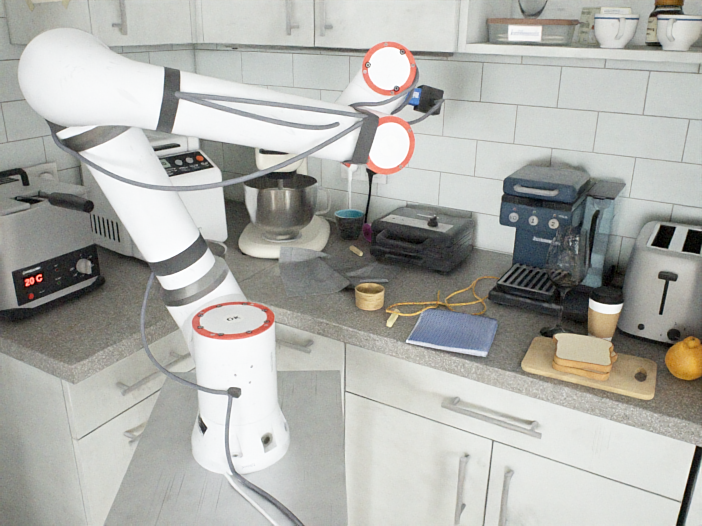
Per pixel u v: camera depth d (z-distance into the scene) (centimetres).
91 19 142.0
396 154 87.7
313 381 115.6
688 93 143.5
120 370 134.1
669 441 110.6
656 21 134.1
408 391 136.5
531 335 132.2
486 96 167.3
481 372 121.4
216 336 86.2
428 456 139.1
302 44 152.7
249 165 215.4
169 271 95.6
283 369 153.9
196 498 87.3
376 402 142.1
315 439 99.8
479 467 133.1
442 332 130.8
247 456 91.6
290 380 115.8
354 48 151.6
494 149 170.5
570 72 154.9
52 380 125.3
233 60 205.5
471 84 168.3
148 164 89.7
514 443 126.9
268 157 164.1
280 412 98.0
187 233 95.2
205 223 173.2
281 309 143.0
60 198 129.5
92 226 176.4
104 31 143.7
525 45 131.3
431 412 135.1
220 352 86.8
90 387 128.1
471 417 130.3
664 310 124.8
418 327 132.9
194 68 214.0
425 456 139.6
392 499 148.6
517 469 128.4
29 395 132.0
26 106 165.8
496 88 165.3
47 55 71.3
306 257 170.9
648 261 124.3
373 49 94.5
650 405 108.6
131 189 89.0
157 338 136.4
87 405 128.3
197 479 90.9
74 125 76.4
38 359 123.7
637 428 112.9
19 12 153.5
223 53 206.7
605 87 152.0
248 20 158.5
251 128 79.5
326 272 158.6
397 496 147.5
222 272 99.4
